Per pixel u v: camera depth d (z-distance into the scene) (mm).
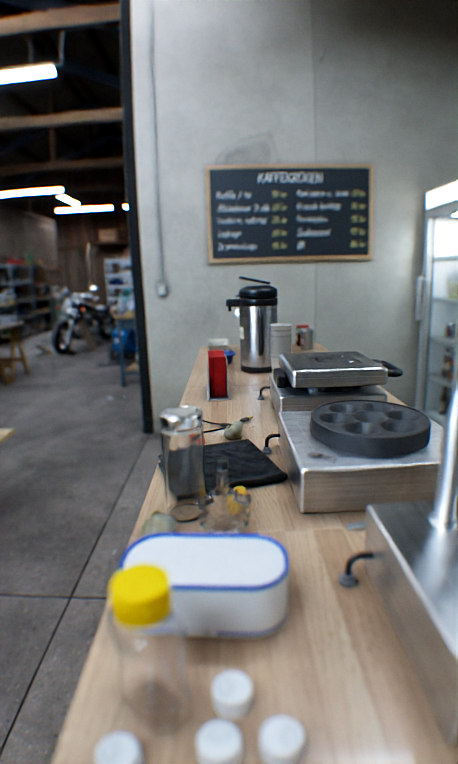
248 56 2921
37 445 3295
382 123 3036
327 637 403
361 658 375
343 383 1009
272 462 790
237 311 1954
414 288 3300
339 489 623
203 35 2882
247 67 2938
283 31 2884
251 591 394
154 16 2843
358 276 3273
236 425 920
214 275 3251
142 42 2883
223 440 933
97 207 11171
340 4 2842
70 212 14702
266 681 356
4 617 1521
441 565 381
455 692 276
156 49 2896
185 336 3346
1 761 942
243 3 2834
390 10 2852
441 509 442
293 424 807
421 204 3165
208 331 3341
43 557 1908
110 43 7047
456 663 279
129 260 10287
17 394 4861
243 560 437
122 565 428
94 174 14449
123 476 2741
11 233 10104
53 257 12789
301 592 470
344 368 1012
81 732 304
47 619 1524
